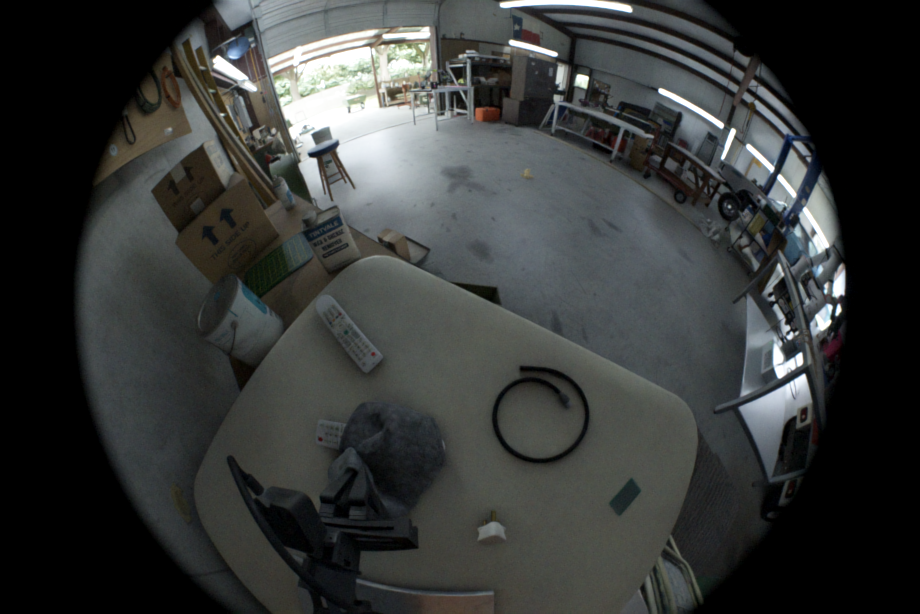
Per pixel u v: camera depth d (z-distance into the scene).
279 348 0.379
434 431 0.285
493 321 0.410
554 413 0.312
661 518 0.163
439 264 1.578
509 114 3.712
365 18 1.706
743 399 0.563
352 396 0.333
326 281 0.565
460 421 0.313
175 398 0.306
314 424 0.300
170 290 0.443
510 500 0.240
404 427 0.277
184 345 0.461
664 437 0.255
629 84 3.913
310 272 0.588
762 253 1.627
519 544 0.195
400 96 6.509
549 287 1.448
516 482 0.255
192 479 0.194
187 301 0.559
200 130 0.678
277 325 0.453
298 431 0.289
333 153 1.898
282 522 0.070
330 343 0.388
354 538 0.118
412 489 0.240
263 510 0.070
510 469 0.268
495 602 0.127
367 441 0.263
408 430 0.278
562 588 0.128
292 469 0.248
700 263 1.620
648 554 0.123
